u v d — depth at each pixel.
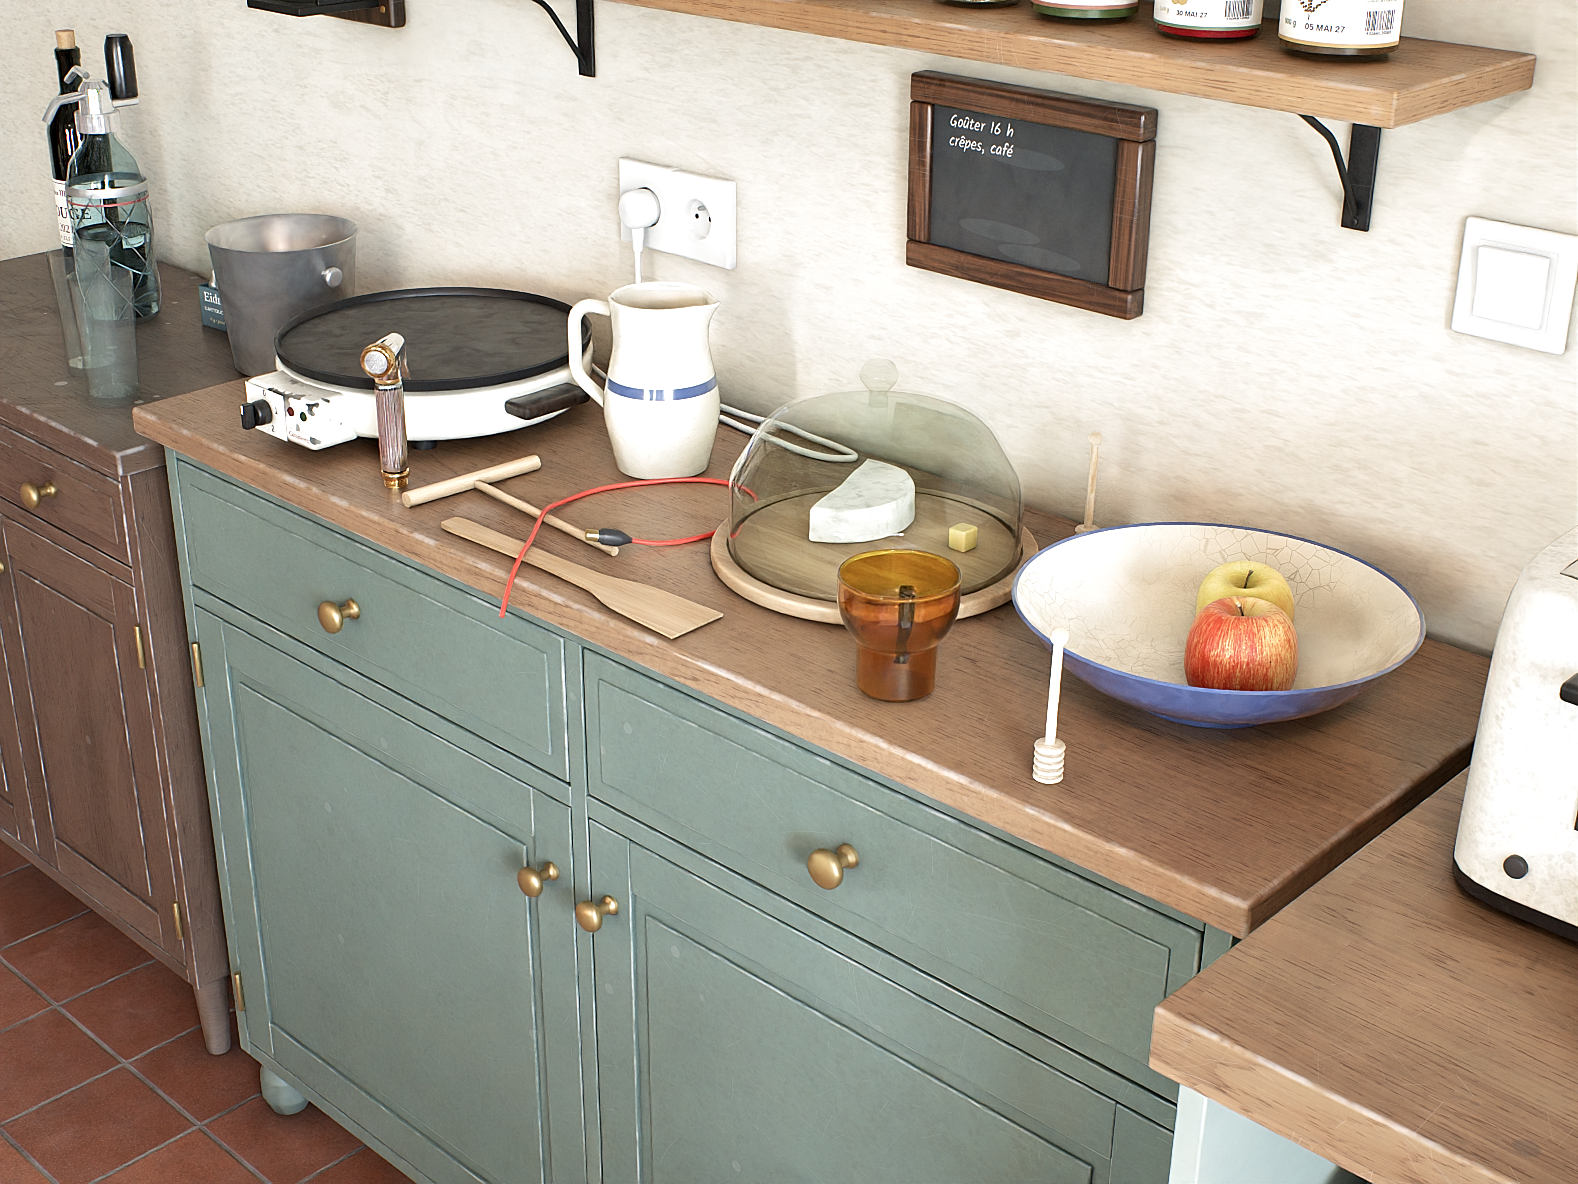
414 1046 2.046
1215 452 1.662
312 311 2.050
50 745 2.464
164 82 2.616
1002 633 1.558
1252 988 1.056
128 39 2.380
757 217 1.946
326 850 2.051
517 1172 1.977
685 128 1.978
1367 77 1.291
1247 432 1.635
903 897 1.459
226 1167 2.270
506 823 1.809
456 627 1.758
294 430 1.869
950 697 1.461
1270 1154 1.174
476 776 1.811
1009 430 1.807
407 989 2.020
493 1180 2.023
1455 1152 0.940
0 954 2.640
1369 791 1.343
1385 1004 1.044
